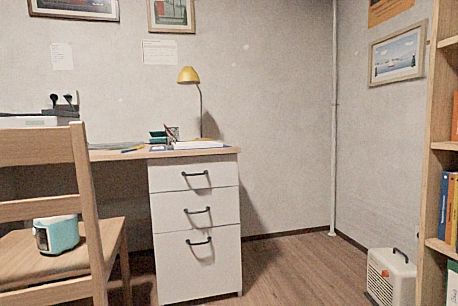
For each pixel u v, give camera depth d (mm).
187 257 1121
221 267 1164
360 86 1546
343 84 1704
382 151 1409
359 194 1616
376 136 1446
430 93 815
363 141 1552
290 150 1810
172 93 1581
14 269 712
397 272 998
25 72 1390
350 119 1657
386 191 1399
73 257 765
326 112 1842
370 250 1176
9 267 724
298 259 1543
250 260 1551
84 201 631
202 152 1064
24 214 602
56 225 762
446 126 837
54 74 1422
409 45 1200
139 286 1328
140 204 1613
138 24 1491
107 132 1520
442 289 917
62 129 587
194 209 1104
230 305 1166
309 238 1820
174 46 1550
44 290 653
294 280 1337
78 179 616
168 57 1550
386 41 1328
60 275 683
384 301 1072
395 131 1315
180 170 1071
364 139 1542
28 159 580
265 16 1659
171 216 1084
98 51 1459
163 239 1087
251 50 1664
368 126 1502
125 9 1466
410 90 1216
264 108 1730
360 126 1569
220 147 1108
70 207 629
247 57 1663
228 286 1183
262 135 1749
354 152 1639
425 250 878
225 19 1603
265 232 1839
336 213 1874
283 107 1761
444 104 824
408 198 1264
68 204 626
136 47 1503
